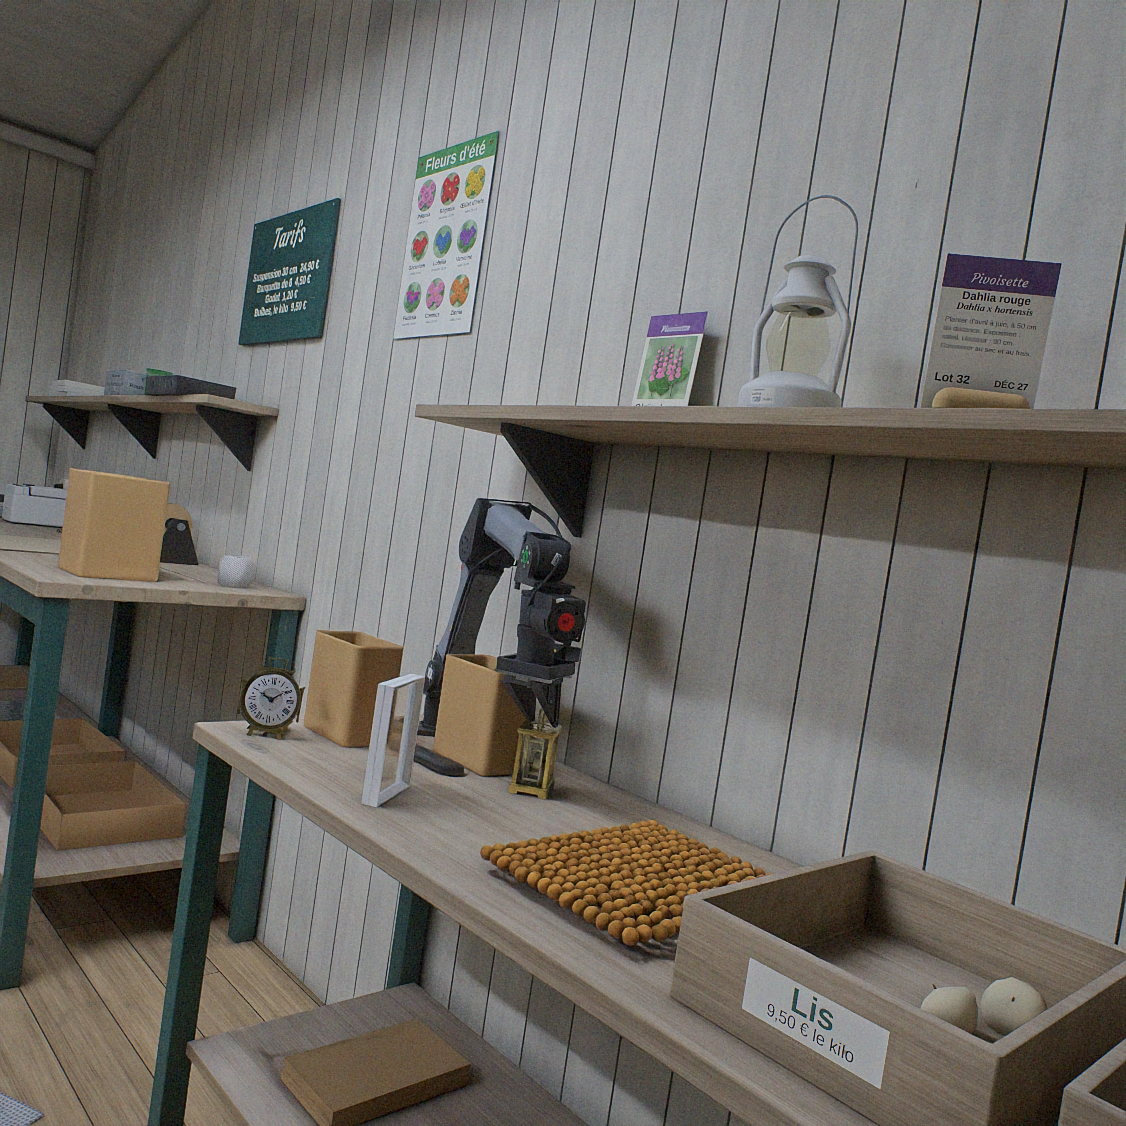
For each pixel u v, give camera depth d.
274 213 2.740
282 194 2.711
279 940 2.365
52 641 2.028
